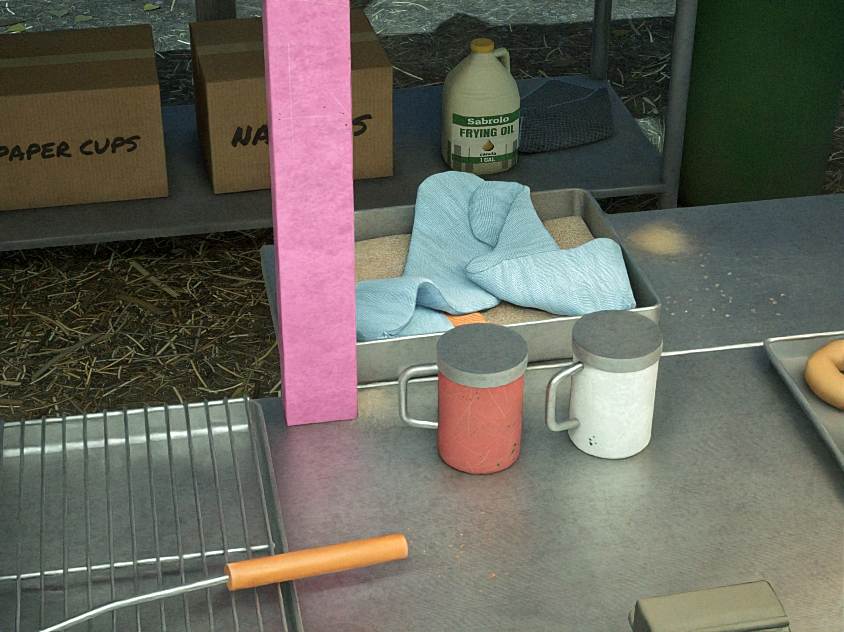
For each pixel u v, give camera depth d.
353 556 1.121
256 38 3.186
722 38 3.265
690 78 3.386
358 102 3.104
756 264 1.559
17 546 1.143
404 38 4.359
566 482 1.273
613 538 1.216
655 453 1.305
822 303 1.500
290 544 1.208
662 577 1.180
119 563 1.131
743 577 1.180
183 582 1.111
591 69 3.609
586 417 1.285
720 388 1.383
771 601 1.013
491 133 3.163
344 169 1.214
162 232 3.033
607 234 1.538
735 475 1.282
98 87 2.987
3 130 2.991
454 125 3.163
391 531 1.222
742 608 1.008
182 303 3.217
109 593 1.156
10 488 1.256
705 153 3.429
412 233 1.552
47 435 1.293
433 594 1.163
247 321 3.163
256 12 4.508
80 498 1.246
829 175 3.700
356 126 3.130
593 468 1.288
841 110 3.993
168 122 3.411
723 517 1.238
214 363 3.039
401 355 1.374
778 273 1.545
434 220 1.553
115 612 1.086
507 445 1.272
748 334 1.455
